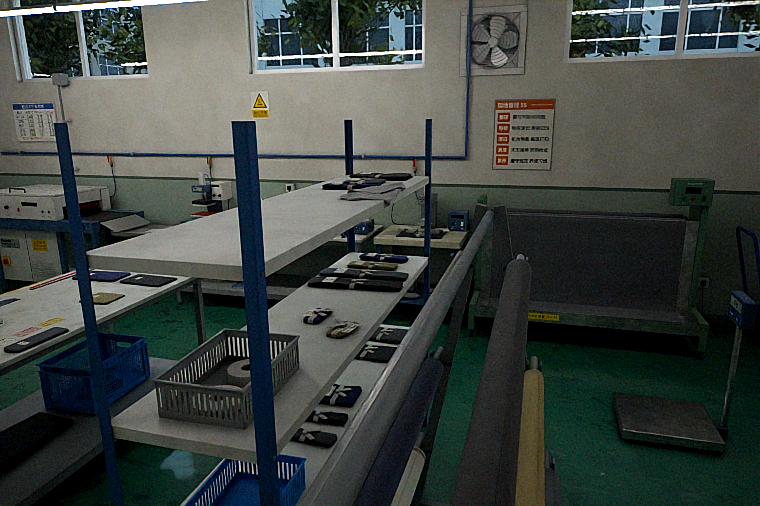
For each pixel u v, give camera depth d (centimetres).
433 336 83.4
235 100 549.5
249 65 538.2
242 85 543.4
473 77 480.1
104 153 604.9
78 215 122.5
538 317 431.9
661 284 438.7
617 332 461.8
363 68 512.4
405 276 256.9
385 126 512.7
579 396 356.5
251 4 528.1
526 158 483.2
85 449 270.0
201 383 157.4
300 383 157.5
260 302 115.1
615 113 455.2
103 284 322.8
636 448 300.1
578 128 466.0
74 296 301.1
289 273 579.9
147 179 601.9
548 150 476.5
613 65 447.1
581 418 330.4
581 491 266.0
